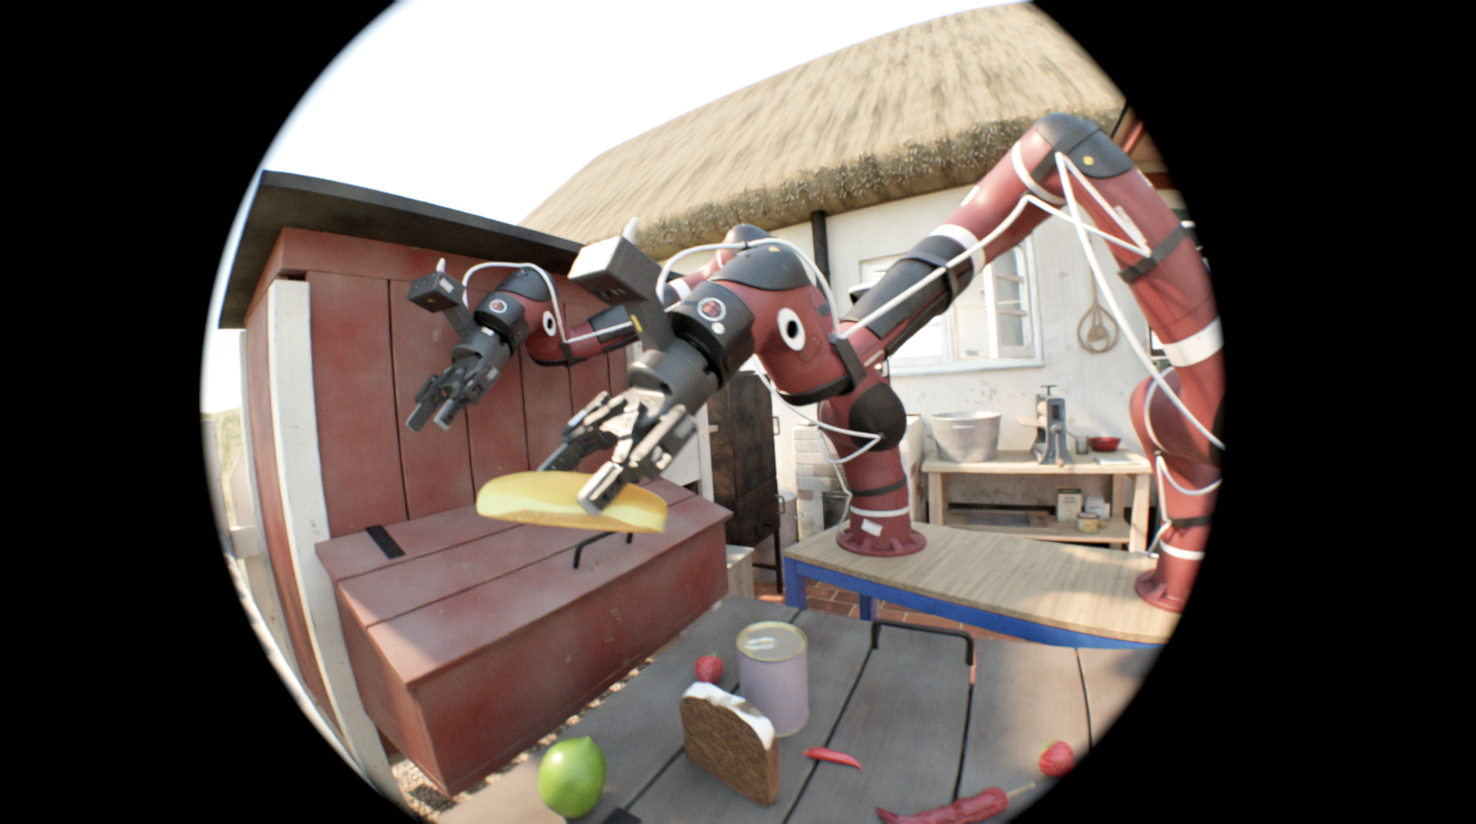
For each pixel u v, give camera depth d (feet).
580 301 3.359
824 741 1.366
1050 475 7.966
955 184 8.447
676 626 2.699
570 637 2.012
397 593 1.711
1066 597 2.225
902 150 7.958
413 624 1.584
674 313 1.271
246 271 1.980
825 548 3.399
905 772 1.185
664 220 10.863
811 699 1.584
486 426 2.677
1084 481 7.649
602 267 1.081
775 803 1.135
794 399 1.707
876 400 2.593
